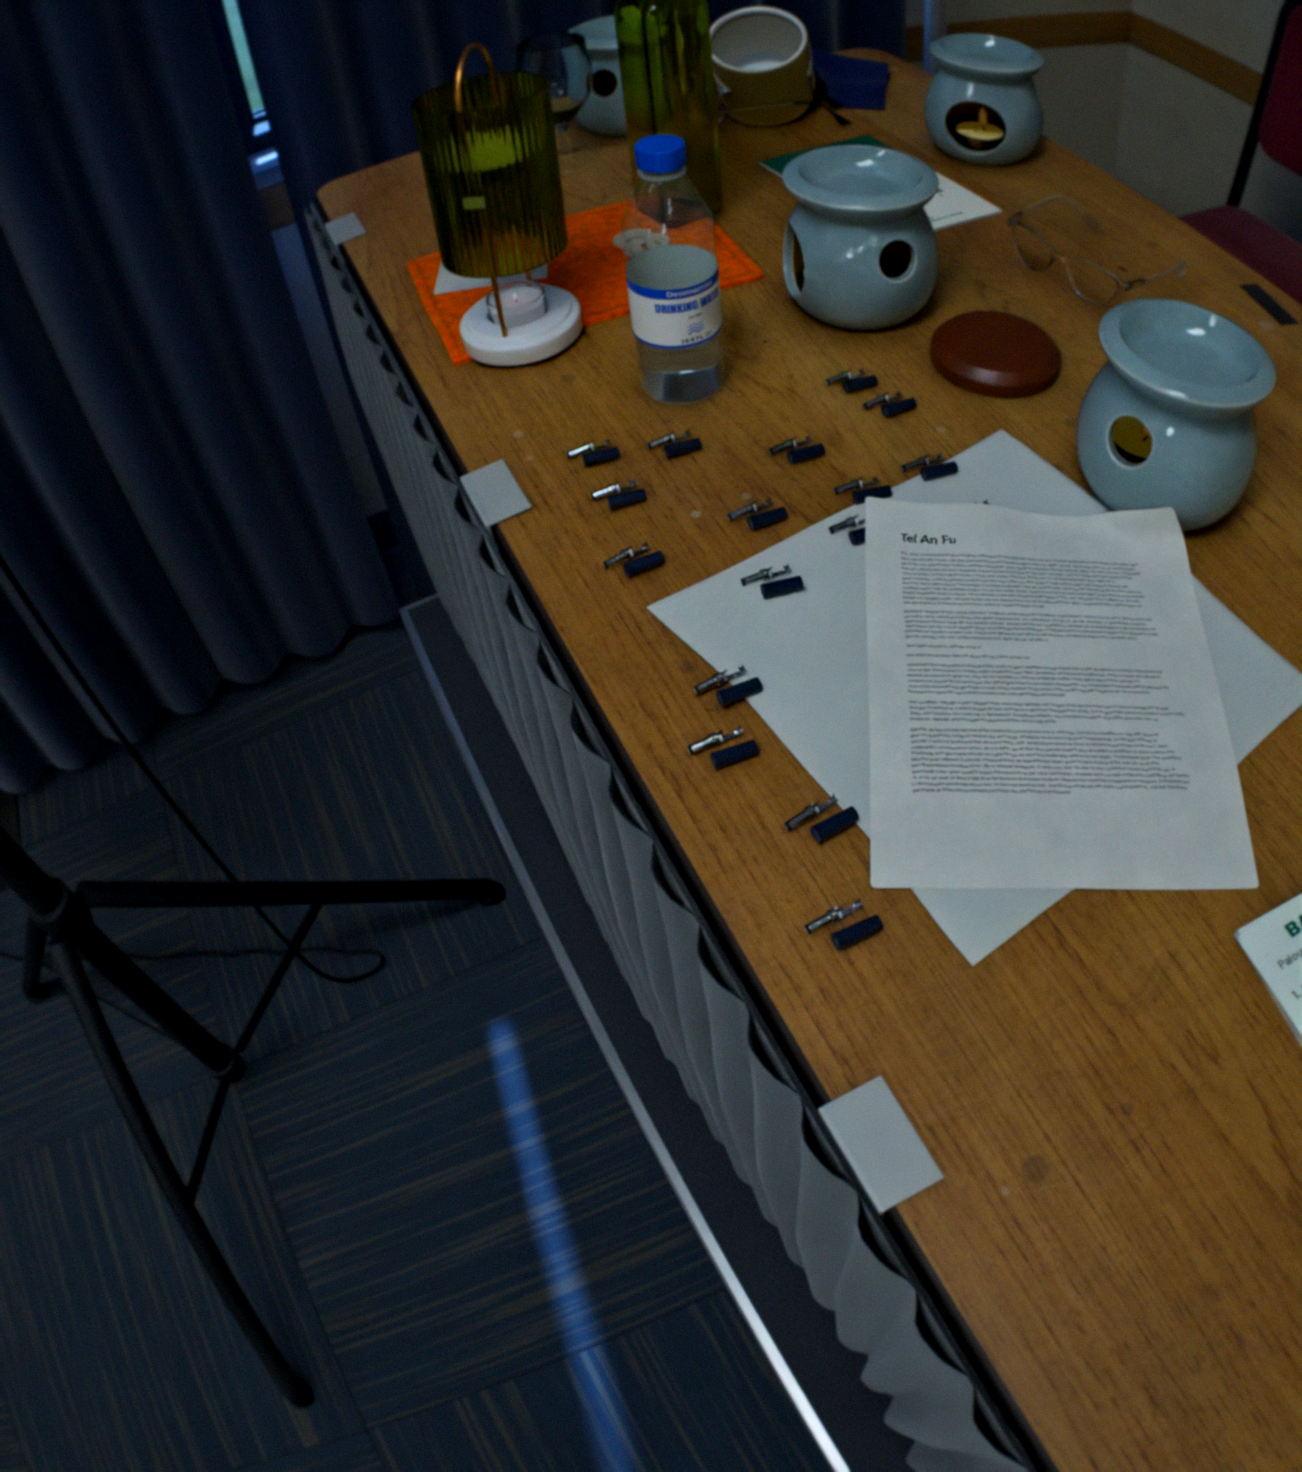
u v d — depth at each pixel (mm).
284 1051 1635
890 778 622
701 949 589
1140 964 545
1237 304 894
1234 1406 403
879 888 584
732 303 909
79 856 1869
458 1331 1371
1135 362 635
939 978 552
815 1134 539
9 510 1493
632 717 660
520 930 1741
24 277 1280
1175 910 561
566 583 726
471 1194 1493
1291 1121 484
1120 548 713
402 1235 1458
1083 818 597
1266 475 754
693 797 625
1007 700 647
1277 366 836
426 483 946
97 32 1045
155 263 1346
